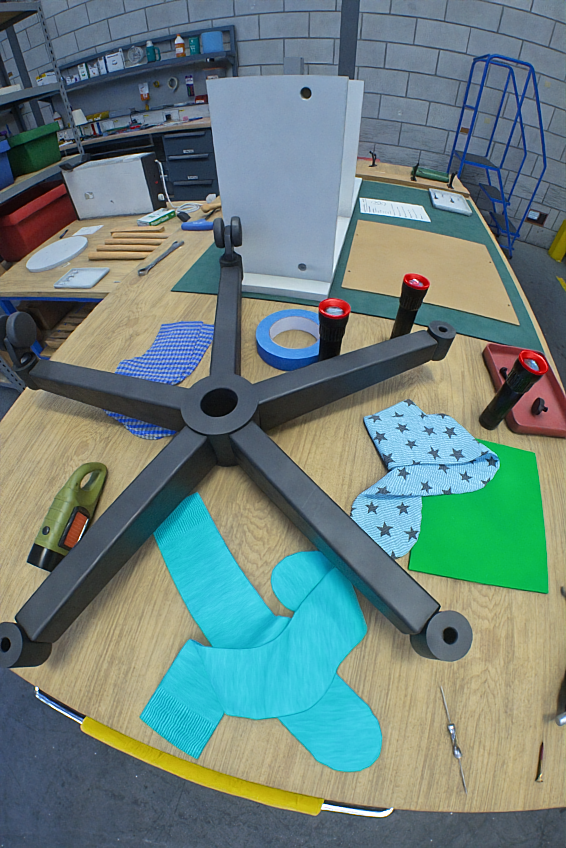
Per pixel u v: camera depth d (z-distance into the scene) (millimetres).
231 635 276
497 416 382
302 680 252
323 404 393
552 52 1365
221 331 406
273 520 344
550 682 234
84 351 503
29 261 1218
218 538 330
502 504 342
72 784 658
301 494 281
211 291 582
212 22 1770
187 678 253
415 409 421
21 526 331
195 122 2158
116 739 259
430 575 307
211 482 369
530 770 189
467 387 450
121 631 275
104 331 532
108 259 1167
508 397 353
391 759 212
